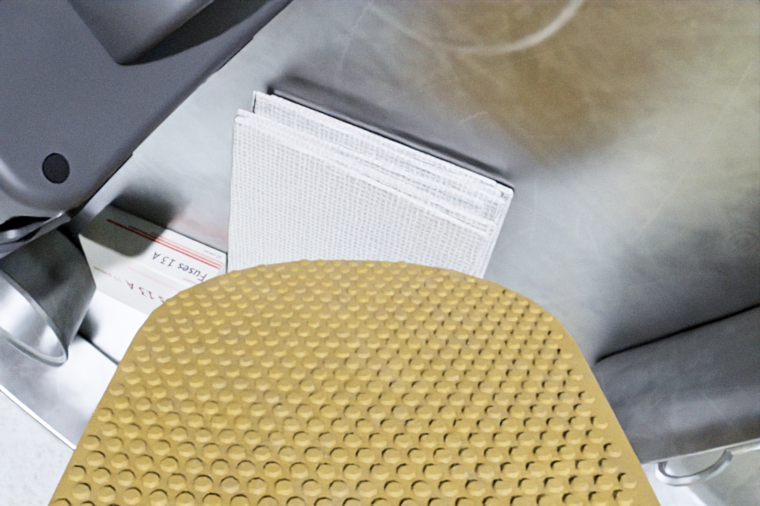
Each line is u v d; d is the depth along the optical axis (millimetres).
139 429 116
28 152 106
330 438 118
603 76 161
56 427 373
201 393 128
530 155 186
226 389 131
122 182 272
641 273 198
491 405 131
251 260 235
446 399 133
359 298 169
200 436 116
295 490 106
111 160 118
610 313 215
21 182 105
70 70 114
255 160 199
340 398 130
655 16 145
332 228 207
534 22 159
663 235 186
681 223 181
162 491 103
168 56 130
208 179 248
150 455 111
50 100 110
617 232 192
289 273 180
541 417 128
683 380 186
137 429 116
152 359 139
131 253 271
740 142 157
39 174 107
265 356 143
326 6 178
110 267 281
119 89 121
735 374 171
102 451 110
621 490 109
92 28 117
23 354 377
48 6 111
